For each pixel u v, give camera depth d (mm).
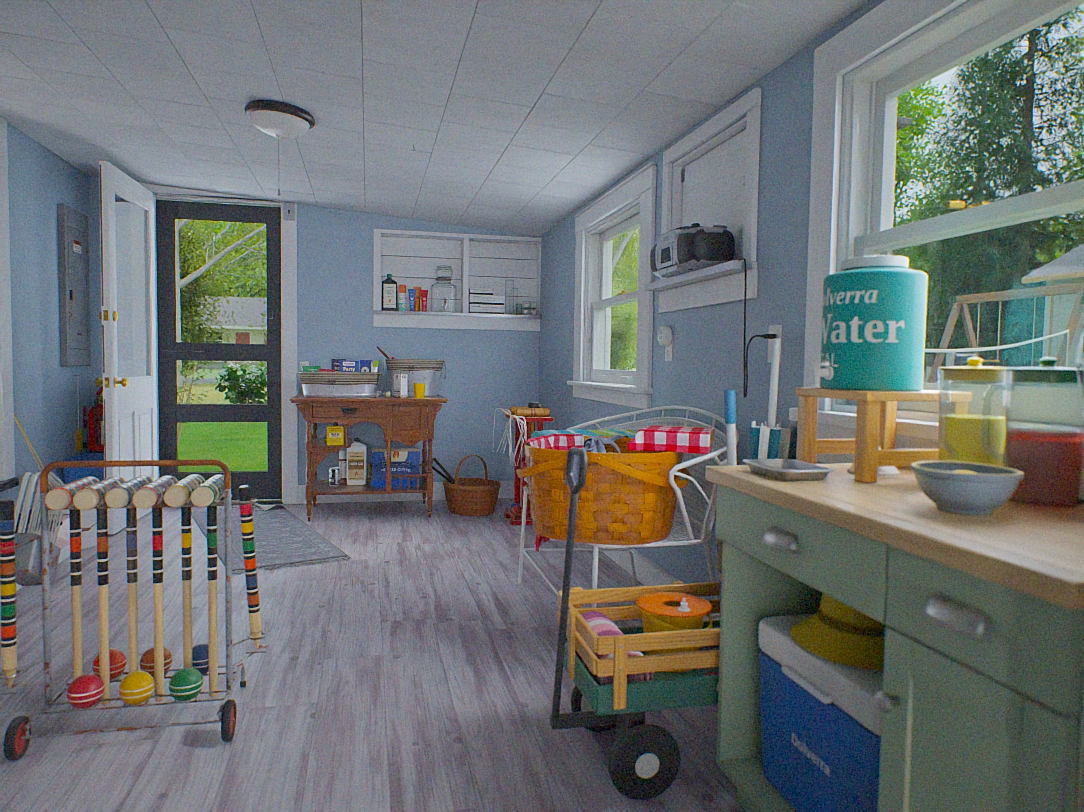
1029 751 846
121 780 1703
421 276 5223
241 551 3720
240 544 3860
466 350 5211
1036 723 837
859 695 1230
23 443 3748
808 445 1604
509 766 1787
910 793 1041
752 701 1639
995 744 900
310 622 2744
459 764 1793
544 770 1772
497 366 5268
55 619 2735
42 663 2343
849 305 1462
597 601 1948
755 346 2357
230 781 1706
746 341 2414
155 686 1991
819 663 1344
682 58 2232
